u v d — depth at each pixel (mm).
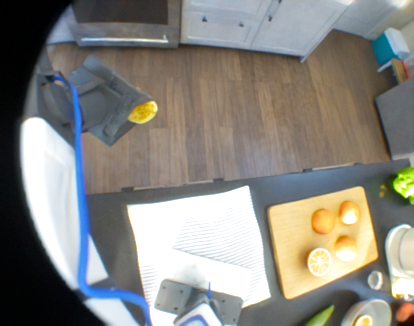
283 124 1763
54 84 141
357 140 2008
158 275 432
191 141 1460
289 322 494
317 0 1307
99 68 267
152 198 474
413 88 1755
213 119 1561
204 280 447
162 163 1355
